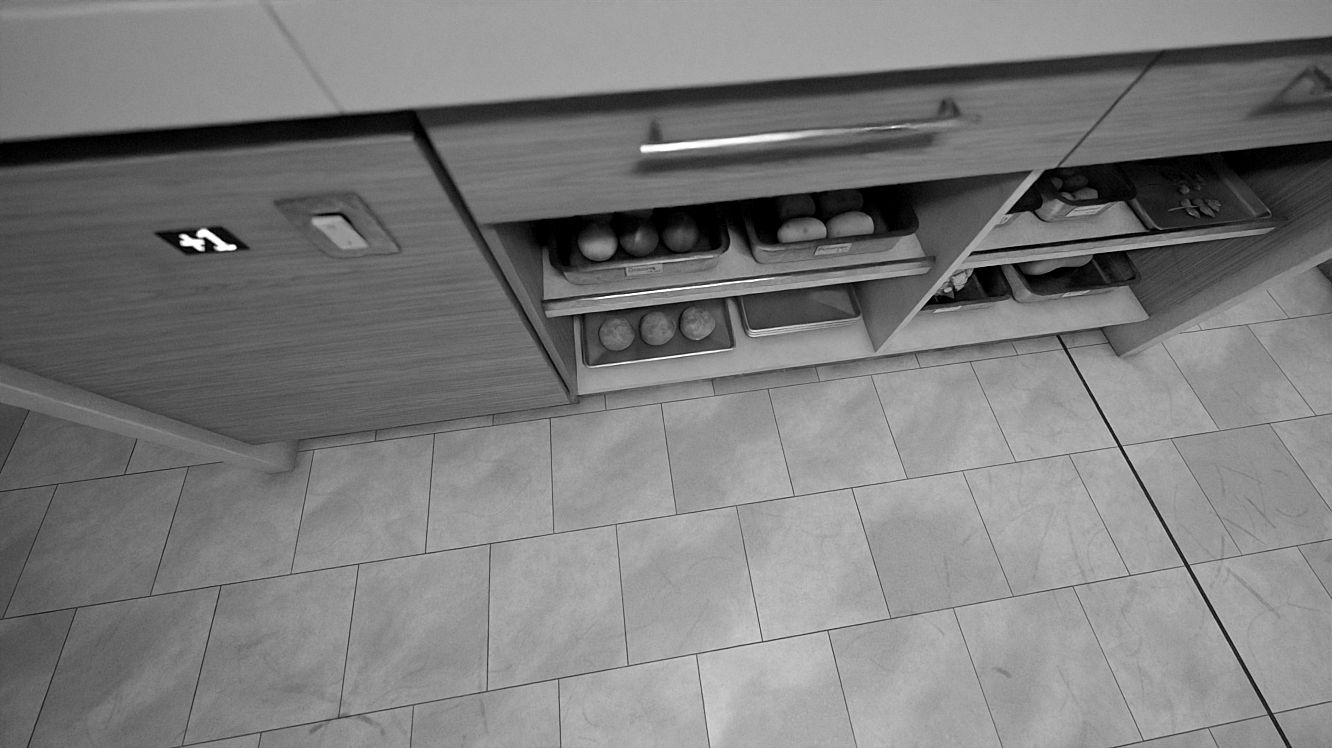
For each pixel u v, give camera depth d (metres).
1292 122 0.573
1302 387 1.232
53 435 1.109
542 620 0.966
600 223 0.790
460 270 0.588
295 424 0.924
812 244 0.778
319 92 0.347
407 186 0.465
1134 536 1.062
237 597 0.972
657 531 1.045
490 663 0.932
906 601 0.995
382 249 0.529
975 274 1.185
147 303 0.558
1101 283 1.187
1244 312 1.331
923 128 0.448
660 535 1.042
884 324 1.033
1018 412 1.185
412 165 0.444
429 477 1.086
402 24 0.316
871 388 1.205
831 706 0.913
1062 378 1.229
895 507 1.078
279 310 0.605
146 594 0.971
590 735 0.886
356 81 0.344
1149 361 1.256
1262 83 0.510
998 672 0.943
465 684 0.916
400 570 1.001
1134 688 0.936
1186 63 0.472
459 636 0.951
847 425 1.161
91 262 0.490
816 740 0.890
